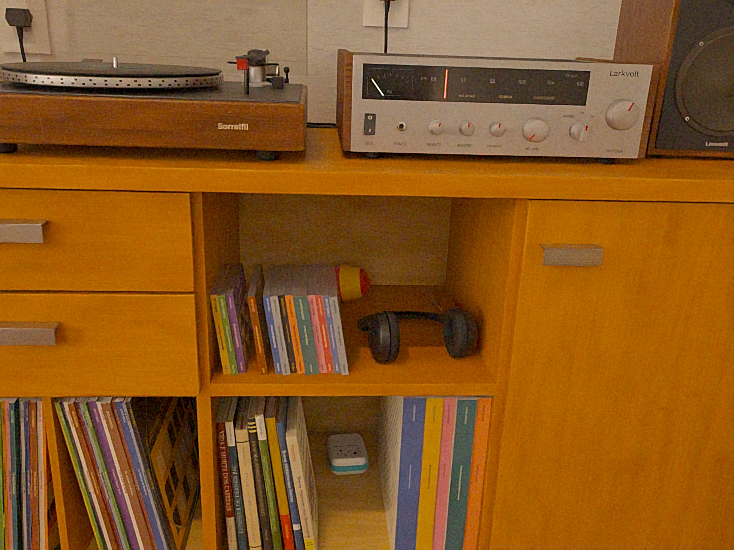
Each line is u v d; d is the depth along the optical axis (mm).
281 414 1081
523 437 1029
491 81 927
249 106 865
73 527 1080
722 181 906
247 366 1040
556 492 1066
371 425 1515
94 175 845
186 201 877
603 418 1028
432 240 1385
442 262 1402
